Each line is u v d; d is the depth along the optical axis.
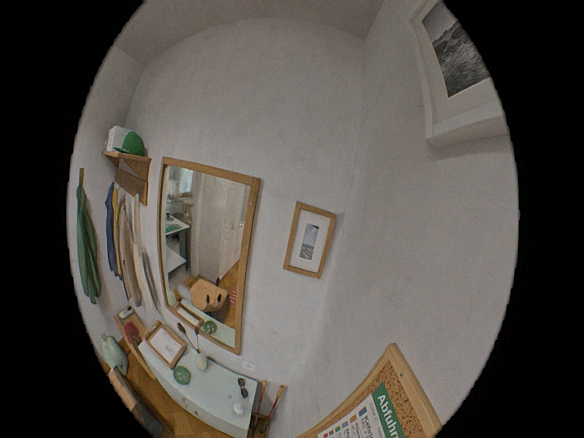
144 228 0.525
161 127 0.464
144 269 0.509
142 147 0.410
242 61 0.433
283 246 0.510
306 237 0.483
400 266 0.178
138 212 0.468
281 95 0.453
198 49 0.412
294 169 0.482
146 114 0.449
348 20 0.323
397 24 0.130
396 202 0.220
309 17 0.373
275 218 0.500
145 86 0.416
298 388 0.431
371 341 0.185
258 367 0.591
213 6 0.243
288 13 0.365
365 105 0.415
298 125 0.465
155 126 0.462
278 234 0.506
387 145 0.267
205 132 0.470
